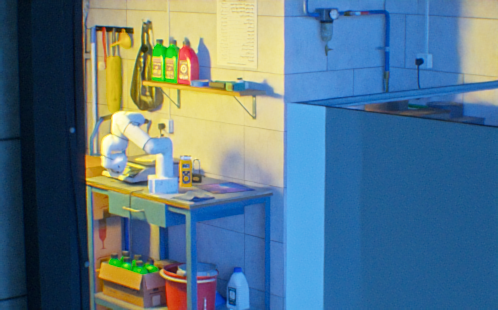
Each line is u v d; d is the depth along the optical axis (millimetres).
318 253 2450
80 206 2380
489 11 5724
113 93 6805
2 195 2102
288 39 5822
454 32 5903
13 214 2122
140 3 6633
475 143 2130
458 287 2196
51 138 2097
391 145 2275
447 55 5955
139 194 5940
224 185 6093
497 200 2109
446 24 5935
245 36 6001
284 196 5938
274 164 5957
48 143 2094
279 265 6016
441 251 2216
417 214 2248
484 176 2124
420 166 2229
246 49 6007
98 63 7004
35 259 2120
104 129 7034
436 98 6042
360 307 2383
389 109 5669
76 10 2320
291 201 2490
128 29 6734
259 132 6013
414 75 6134
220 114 6225
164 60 6350
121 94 6865
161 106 6595
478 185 2136
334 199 2400
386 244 2313
